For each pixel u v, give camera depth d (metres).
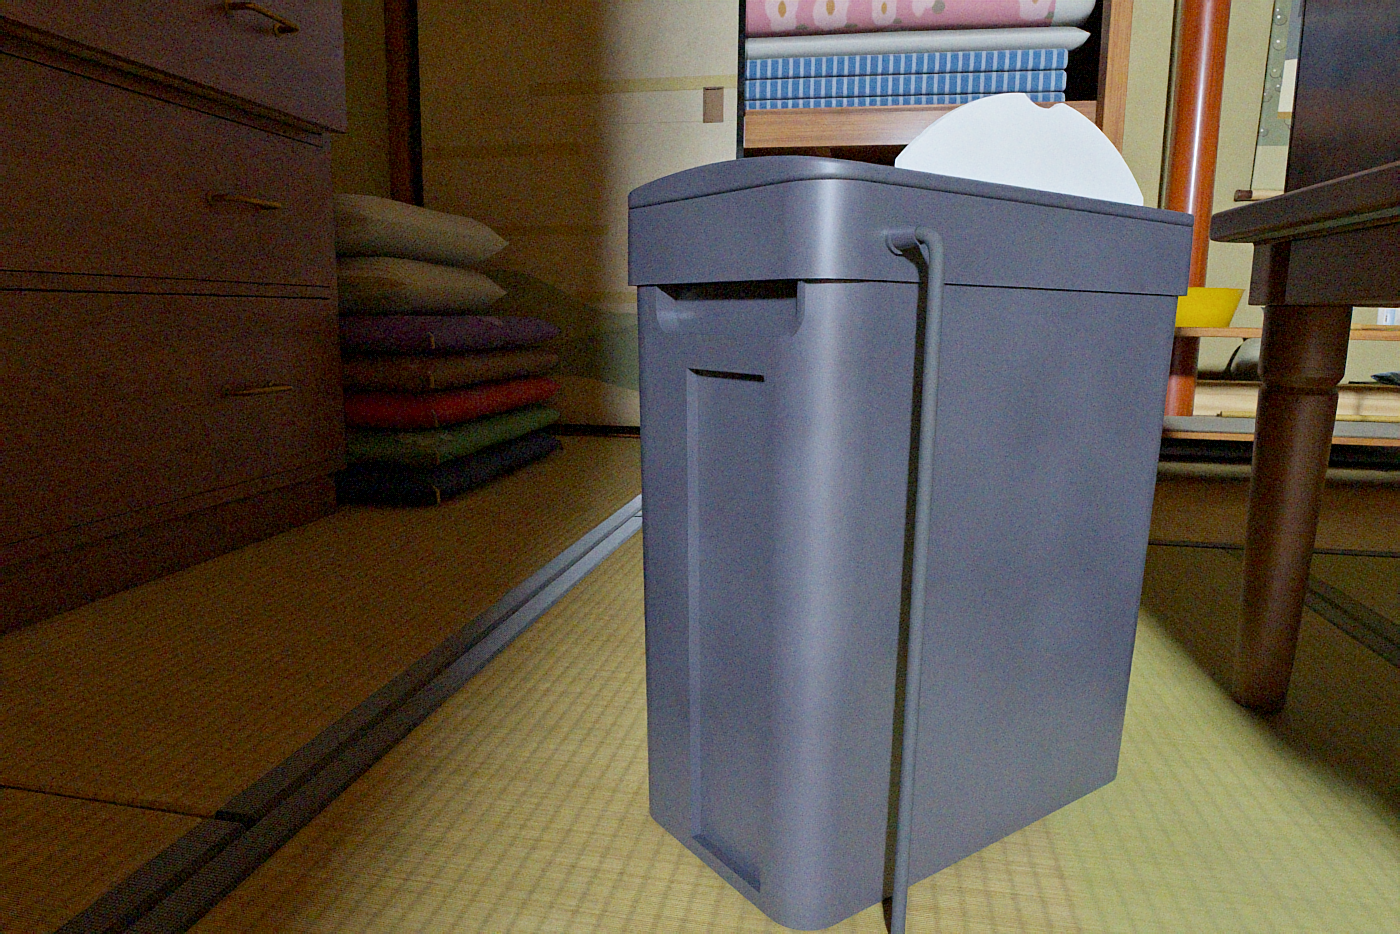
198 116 1.072
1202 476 1.861
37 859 0.514
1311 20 0.667
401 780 0.613
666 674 0.532
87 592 0.969
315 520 1.376
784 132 2.232
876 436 0.422
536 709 0.728
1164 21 2.045
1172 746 0.673
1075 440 0.518
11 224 0.842
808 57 2.287
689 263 0.462
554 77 2.248
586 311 2.335
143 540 1.044
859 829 0.466
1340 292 0.585
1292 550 0.701
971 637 0.493
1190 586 1.083
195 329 1.086
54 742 0.656
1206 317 1.801
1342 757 0.655
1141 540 0.582
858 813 0.464
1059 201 0.470
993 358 0.462
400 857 0.526
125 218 0.974
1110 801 0.595
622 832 0.555
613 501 1.546
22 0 0.796
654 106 2.213
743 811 0.495
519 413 1.827
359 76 2.197
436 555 1.188
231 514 1.191
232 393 1.137
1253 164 2.501
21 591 0.891
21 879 0.495
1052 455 0.507
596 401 2.371
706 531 0.493
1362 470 1.961
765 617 0.447
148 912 0.471
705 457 0.486
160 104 1.013
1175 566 1.171
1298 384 0.681
